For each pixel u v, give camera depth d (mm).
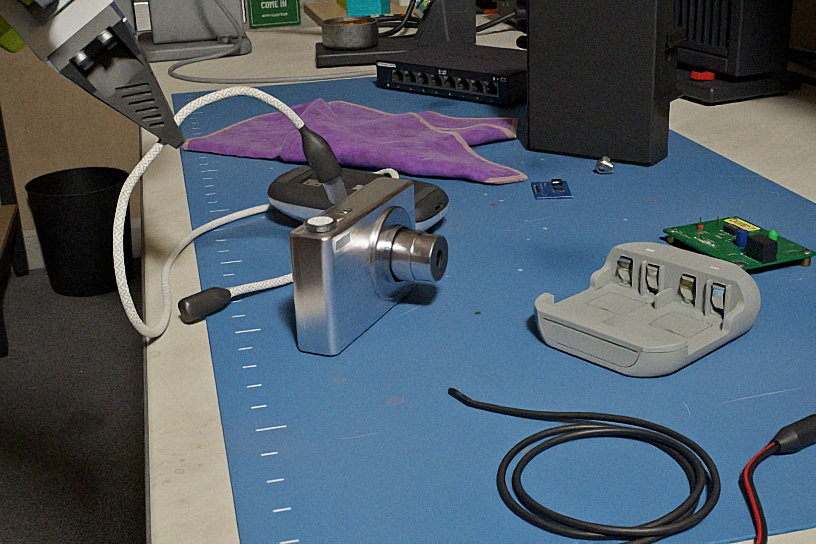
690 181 737
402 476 406
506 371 484
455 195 729
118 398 2444
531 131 818
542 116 808
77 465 2180
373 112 955
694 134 860
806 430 409
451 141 820
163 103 504
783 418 435
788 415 437
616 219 670
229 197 745
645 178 748
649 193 716
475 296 565
